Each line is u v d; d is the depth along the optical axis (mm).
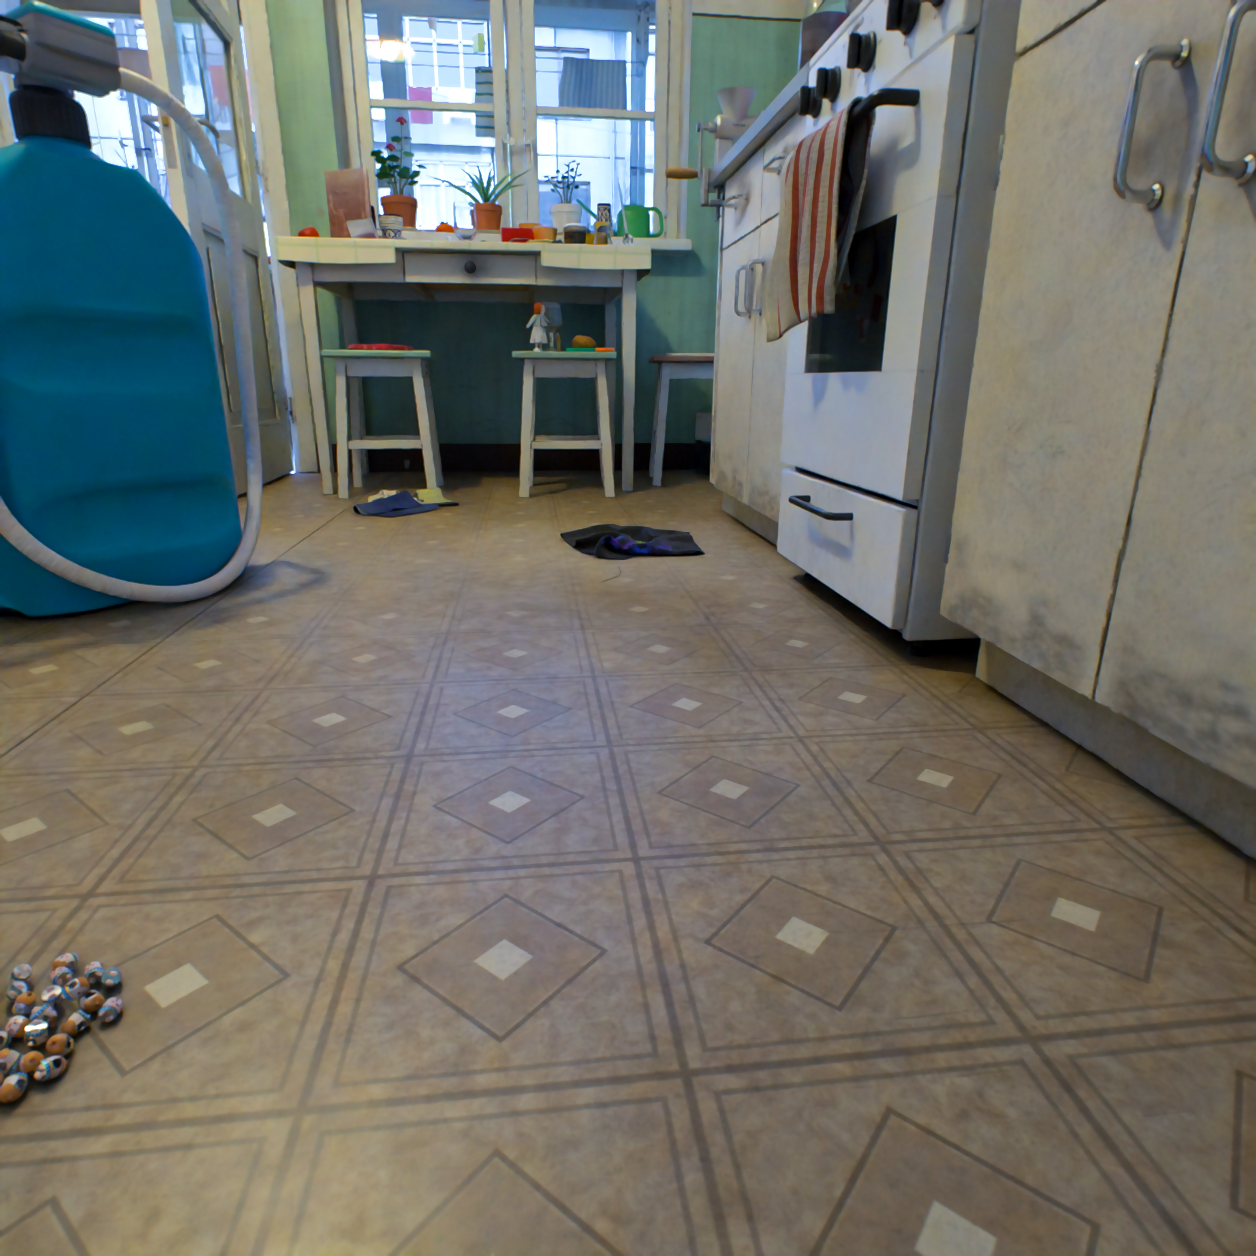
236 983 484
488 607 1290
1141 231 631
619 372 3170
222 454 1390
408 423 3132
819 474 1324
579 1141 385
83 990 458
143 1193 359
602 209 2924
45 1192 359
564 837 641
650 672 1006
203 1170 370
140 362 1257
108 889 573
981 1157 378
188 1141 384
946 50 844
